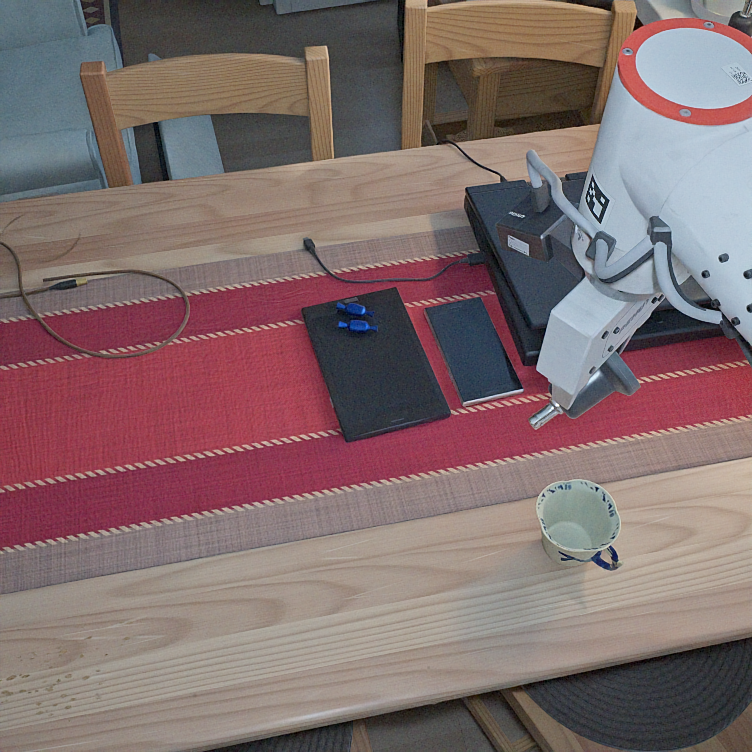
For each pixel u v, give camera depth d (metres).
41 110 1.925
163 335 1.046
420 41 1.326
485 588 0.858
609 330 0.591
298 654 0.819
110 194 1.196
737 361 1.024
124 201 1.187
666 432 0.964
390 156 1.243
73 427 0.968
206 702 0.793
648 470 0.935
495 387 0.989
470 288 1.092
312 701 0.793
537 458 0.944
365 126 2.485
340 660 0.815
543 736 1.063
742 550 0.882
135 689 0.800
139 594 0.854
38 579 0.861
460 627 0.834
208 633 0.831
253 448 0.952
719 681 1.087
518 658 0.817
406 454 0.948
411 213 1.174
